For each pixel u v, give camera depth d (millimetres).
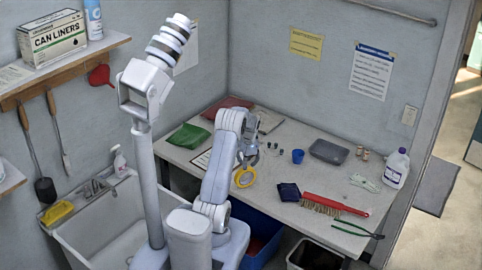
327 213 1911
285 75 2476
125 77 1049
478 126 3483
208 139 2384
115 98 2013
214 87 2687
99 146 2040
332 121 2423
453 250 2845
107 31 1704
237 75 2709
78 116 1858
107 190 2069
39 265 1957
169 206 2116
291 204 1974
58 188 1906
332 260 2439
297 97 2498
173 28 1061
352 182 2107
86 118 1903
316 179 2126
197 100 2588
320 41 2221
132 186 2193
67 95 1761
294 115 2577
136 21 1932
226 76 2753
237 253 1404
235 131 1389
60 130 1798
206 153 2270
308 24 2217
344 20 2076
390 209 2433
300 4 2187
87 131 1938
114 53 1898
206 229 1192
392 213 2436
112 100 2001
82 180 2023
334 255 2412
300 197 2011
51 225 1833
